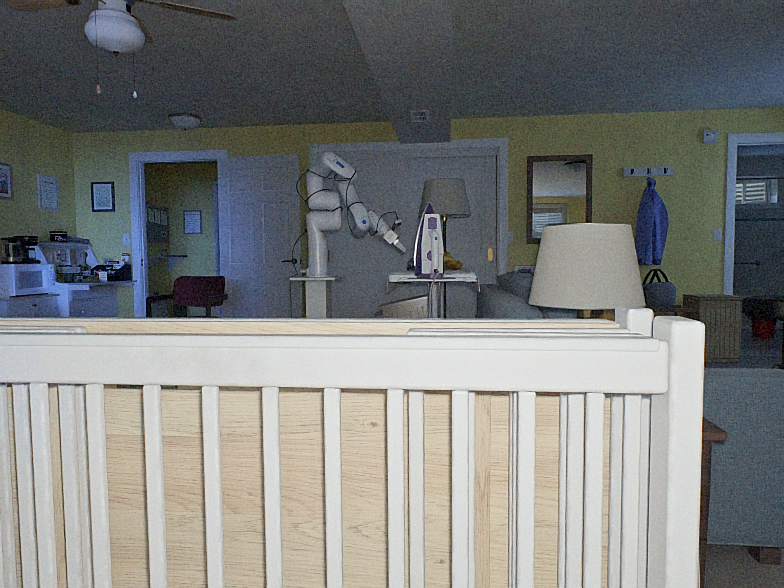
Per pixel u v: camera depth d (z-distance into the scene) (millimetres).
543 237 1313
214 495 610
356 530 741
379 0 2427
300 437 741
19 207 5119
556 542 713
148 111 5030
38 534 637
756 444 1656
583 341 549
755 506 1668
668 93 4614
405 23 2666
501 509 718
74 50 3562
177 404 758
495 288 2927
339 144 5523
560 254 1247
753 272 7826
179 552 772
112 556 783
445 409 717
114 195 5828
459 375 566
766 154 7435
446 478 723
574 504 627
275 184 5493
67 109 4940
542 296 1275
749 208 7776
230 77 4114
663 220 5156
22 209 5156
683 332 536
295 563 754
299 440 742
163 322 752
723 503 1677
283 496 749
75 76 4062
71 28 3225
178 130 5713
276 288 5563
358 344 574
